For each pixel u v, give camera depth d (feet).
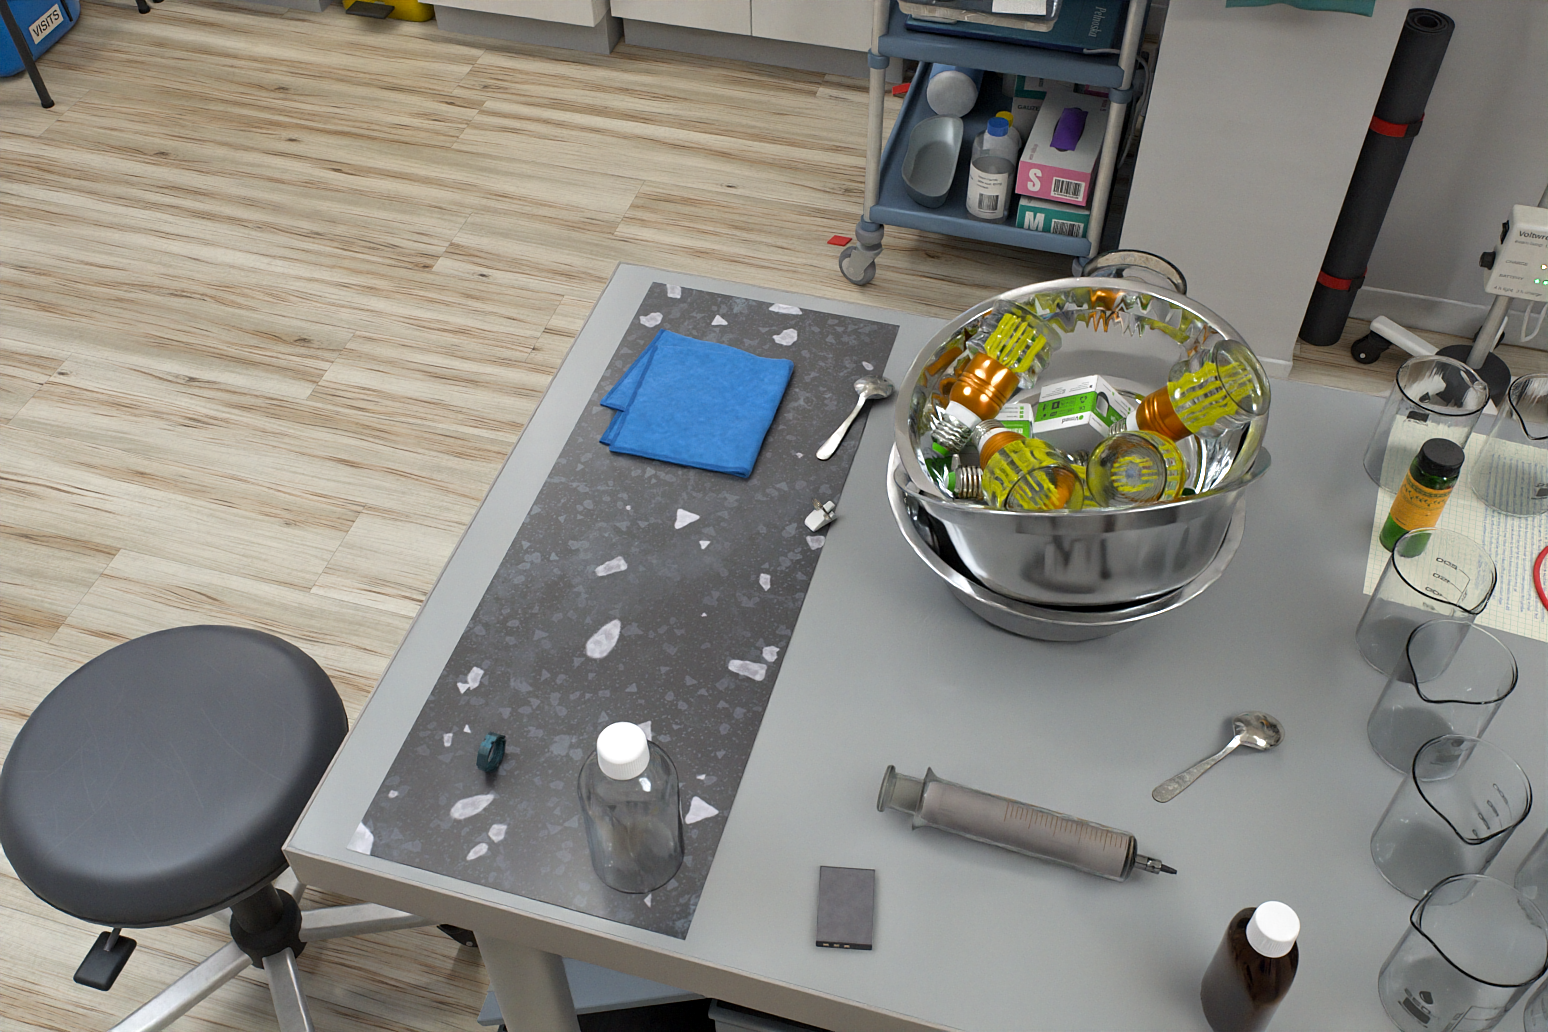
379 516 7.598
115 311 8.749
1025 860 3.118
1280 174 7.195
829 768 3.278
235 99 10.316
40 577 7.343
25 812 4.571
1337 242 7.925
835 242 8.711
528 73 10.504
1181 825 3.171
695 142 9.887
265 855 4.544
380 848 3.152
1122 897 3.057
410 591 7.253
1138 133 9.899
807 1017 3.010
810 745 3.320
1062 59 7.372
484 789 3.249
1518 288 7.100
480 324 8.629
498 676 3.457
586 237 9.187
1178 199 7.456
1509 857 3.110
